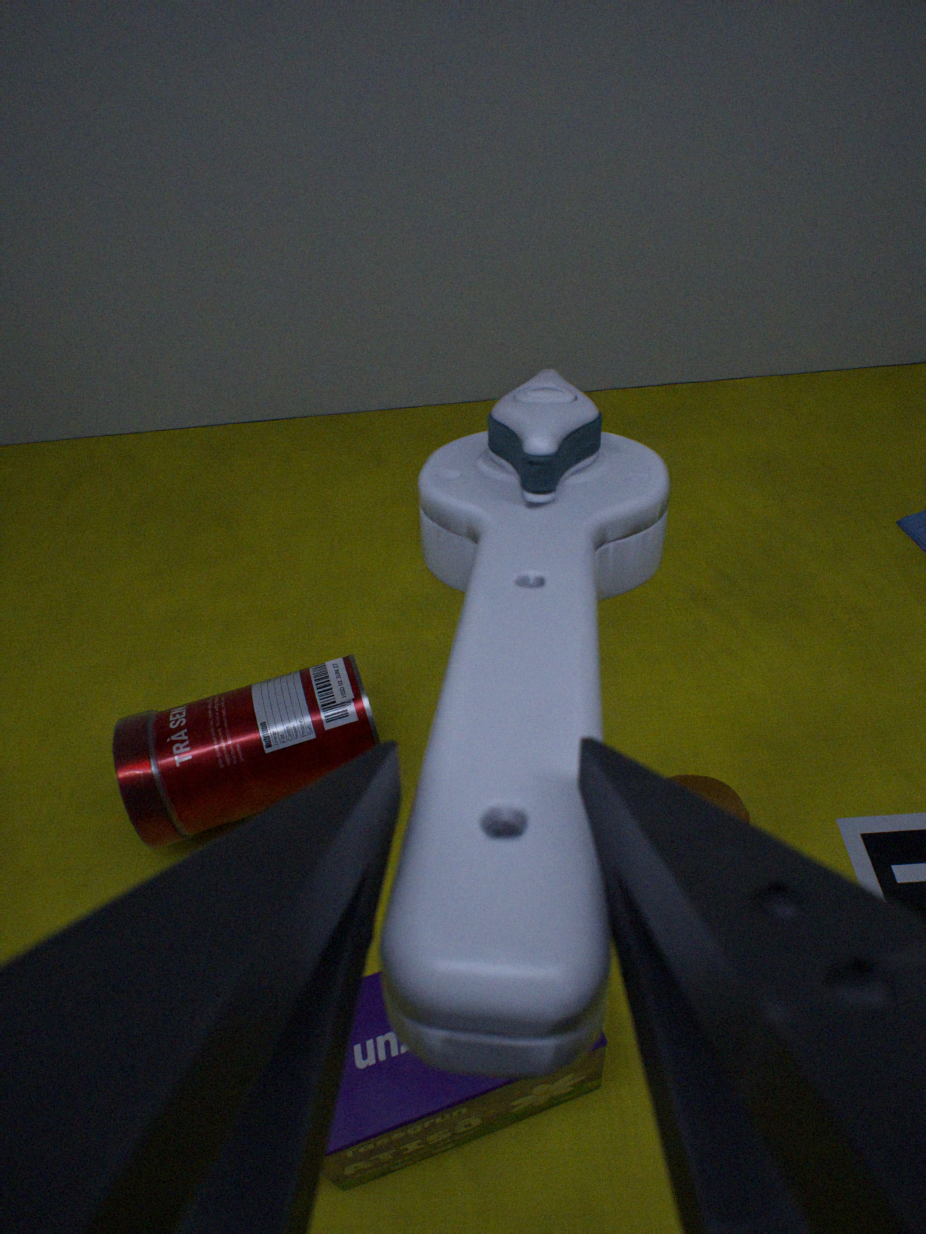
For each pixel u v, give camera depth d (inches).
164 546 28.38
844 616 23.56
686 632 23.67
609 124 25.55
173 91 24.55
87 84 24.33
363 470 30.38
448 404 32.92
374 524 28.19
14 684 24.56
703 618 23.98
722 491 27.80
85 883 19.87
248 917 2.53
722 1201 2.67
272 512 29.14
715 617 23.96
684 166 26.52
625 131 25.71
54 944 2.36
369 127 25.44
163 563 27.76
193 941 2.39
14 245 27.78
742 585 24.74
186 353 30.96
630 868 3.31
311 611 25.58
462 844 4.00
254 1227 2.67
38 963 2.27
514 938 3.52
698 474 28.53
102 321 29.91
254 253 28.25
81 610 26.53
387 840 4.09
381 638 24.54
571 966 3.42
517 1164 15.17
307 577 26.66
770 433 29.78
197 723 18.85
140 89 24.48
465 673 5.31
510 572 6.55
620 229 27.98
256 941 2.40
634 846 3.22
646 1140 15.25
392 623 24.93
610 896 3.74
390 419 32.54
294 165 26.20
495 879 3.81
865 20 23.64
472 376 32.03
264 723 18.81
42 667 24.94
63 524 29.74
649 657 23.16
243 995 2.22
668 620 24.04
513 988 3.37
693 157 26.32
